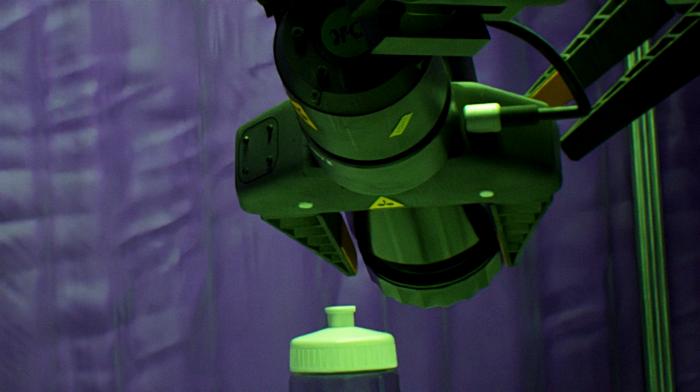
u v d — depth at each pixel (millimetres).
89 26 1510
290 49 722
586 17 1890
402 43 689
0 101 1460
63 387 1479
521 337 1781
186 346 1540
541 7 1875
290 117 811
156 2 1558
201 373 1551
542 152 803
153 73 1552
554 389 1840
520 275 1792
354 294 1682
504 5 684
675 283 1896
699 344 1884
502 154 792
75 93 1502
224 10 1622
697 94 1889
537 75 1866
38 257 1459
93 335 1485
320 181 806
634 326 1901
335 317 1230
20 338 1445
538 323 1827
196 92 1577
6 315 1445
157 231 1540
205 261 1568
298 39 723
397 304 1721
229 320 1596
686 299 1891
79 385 1482
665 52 905
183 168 1557
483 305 1773
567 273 1855
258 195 824
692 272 1890
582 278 1856
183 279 1545
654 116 1898
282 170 806
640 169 1896
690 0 992
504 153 792
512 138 797
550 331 1845
